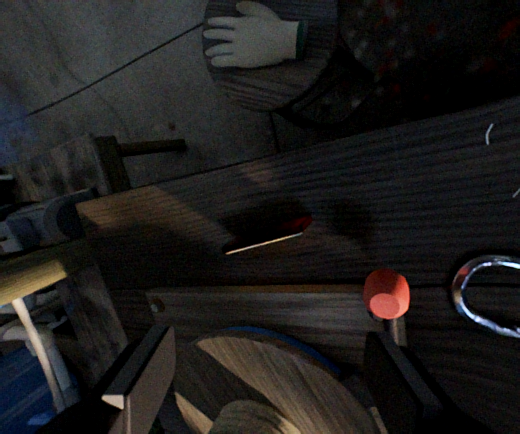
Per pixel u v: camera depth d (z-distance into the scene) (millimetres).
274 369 301
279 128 1096
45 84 1538
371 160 255
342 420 285
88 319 1201
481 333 261
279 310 323
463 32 807
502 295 245
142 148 1060
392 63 888
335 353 310
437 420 72
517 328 240
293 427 304
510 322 245
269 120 1102
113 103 1389
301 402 300
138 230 404
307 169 281
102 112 1435
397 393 82
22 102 1650
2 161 1909
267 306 328
